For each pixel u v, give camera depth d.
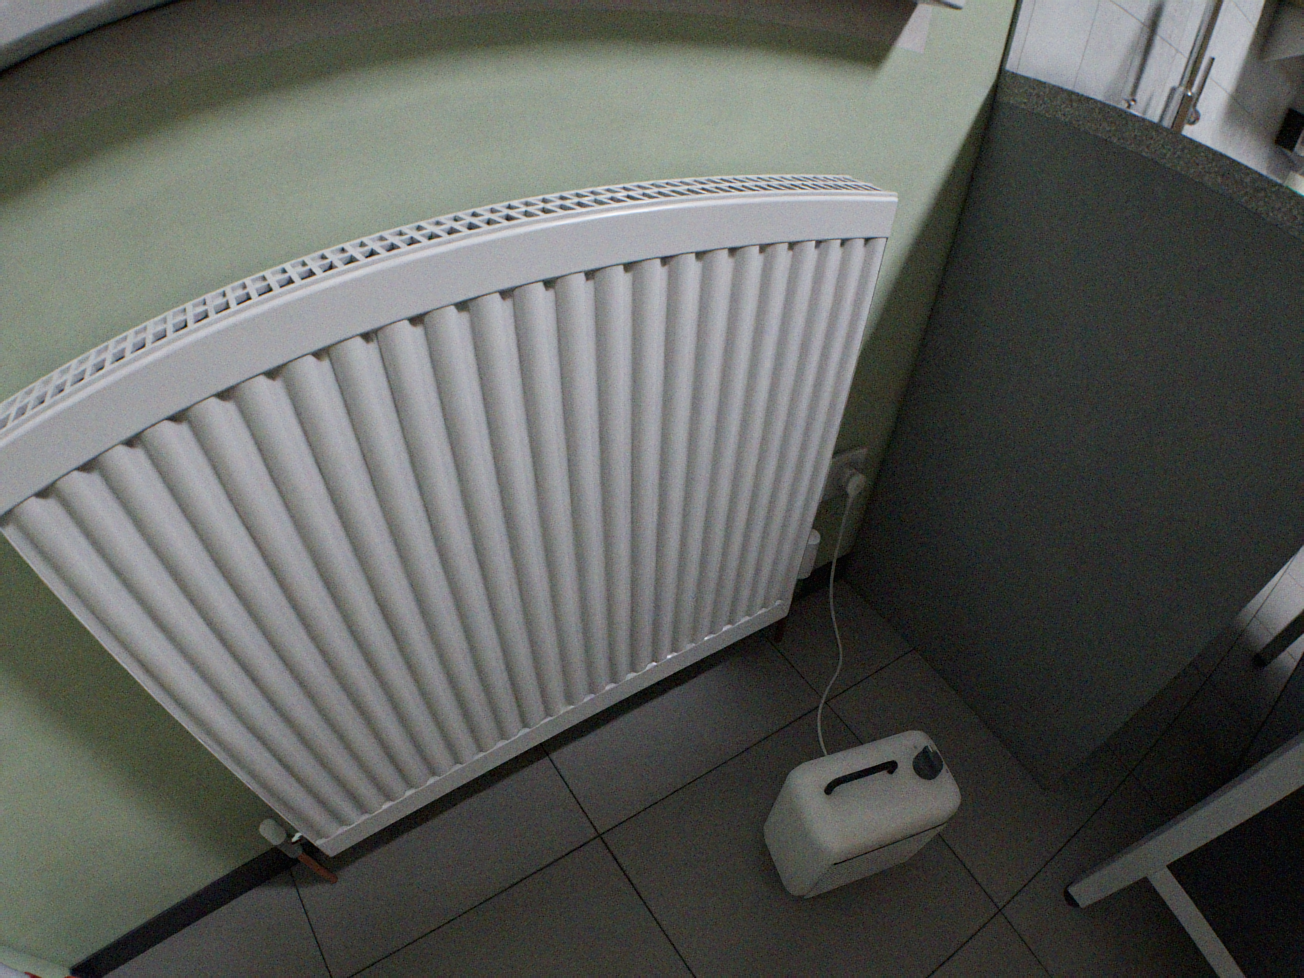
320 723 0.587
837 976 0.836
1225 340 0.414
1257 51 0.405
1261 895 0.646
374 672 0.582
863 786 0.731
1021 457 0.724
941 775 0.741
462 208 0.362
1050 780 0.957
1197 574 0.580
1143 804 0.973
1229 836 0.690
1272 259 0.323
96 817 0.581
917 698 1.068
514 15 0.253
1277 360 0.377
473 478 0.472
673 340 0.464
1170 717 1.072
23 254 0.209
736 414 0.571
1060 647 0.824
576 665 0.764
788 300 0.485
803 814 0.736
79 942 0.698
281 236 0.309
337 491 0.409
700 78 0.344
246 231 0.292
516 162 0.350
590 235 0.351
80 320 0.265
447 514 0.485
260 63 0.208
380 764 0.688
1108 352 0.537
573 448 0.505
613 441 0.521
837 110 0.410
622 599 0.713
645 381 0.484
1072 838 0.941
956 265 0.632
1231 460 0.477
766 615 0.937
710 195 0.366
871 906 0.886
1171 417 0.515
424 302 0.333
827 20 0.324
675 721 1.032
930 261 0.630
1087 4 0.332
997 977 0.831
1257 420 0.429
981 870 0.913
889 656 1.112
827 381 0.596
